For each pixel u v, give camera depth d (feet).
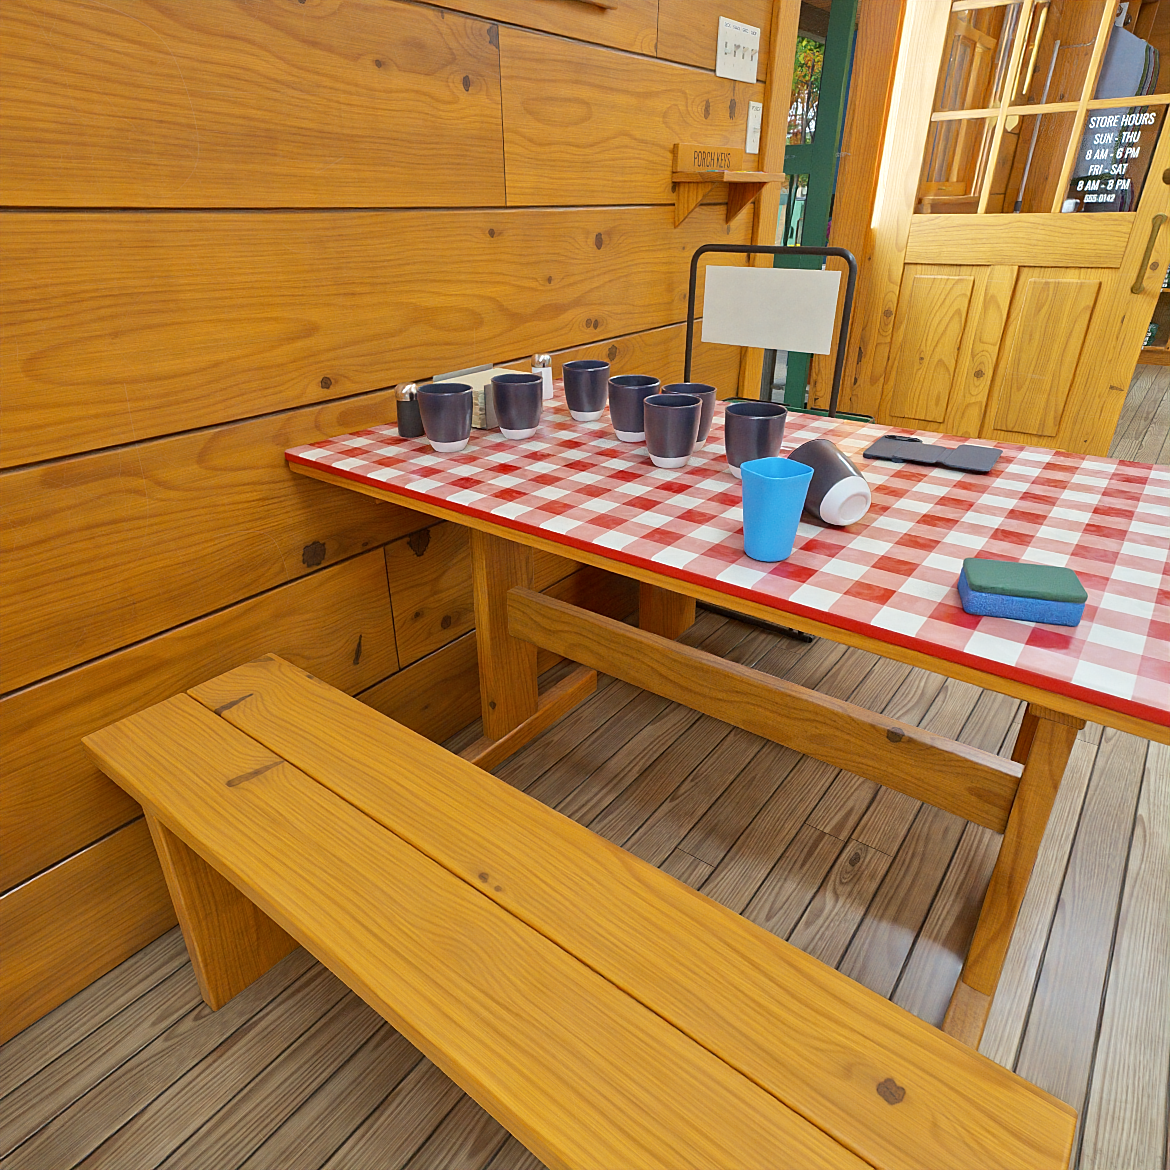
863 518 3.137
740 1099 2.057
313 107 3.730
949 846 4.830
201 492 3.779
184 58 3.257
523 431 4.137
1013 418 9.612
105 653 3.627
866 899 4.466
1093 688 2.070
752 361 7.988
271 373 3.902
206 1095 3.532
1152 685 2.069
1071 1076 3.607
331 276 4.025
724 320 6.423
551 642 4.953
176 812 3.011
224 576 3.992
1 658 3.299
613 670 4.703
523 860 2.779
